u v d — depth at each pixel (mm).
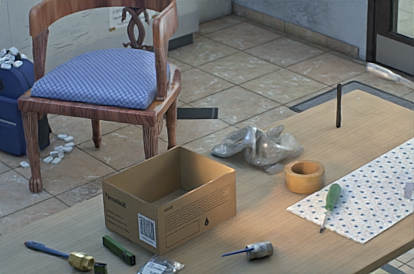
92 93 4244
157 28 4112
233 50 5914
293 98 5317
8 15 5112
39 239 2579
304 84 5470
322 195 2732
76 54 5469
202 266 2458
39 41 4348
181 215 2512
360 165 2882
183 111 5200
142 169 2657
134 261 2465
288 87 5440
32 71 4713
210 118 5122
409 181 2786
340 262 2457
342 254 2487
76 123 5118
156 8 4526
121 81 4287
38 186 4496
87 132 5026
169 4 4277
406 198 2703
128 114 4178
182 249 2526
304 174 2819
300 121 3138
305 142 3014
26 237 2588
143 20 5689
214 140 4918
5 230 4238
